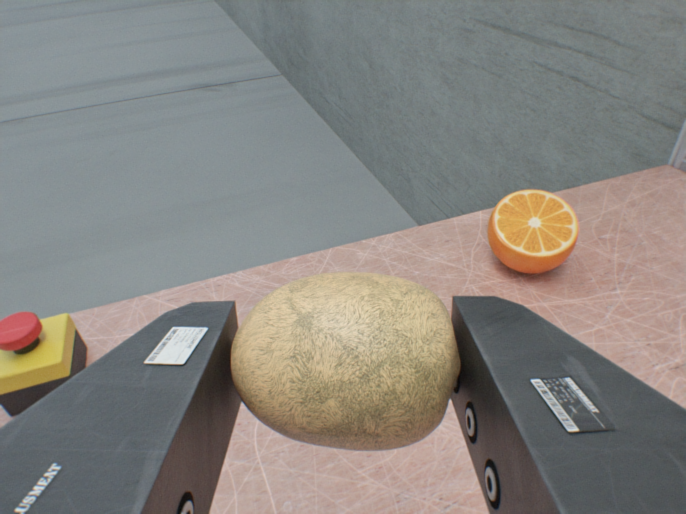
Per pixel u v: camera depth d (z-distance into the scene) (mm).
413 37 1578
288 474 378
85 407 75
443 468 376
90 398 77
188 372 84
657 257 571
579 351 88
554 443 66
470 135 1404
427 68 1543
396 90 1807
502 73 1192
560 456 63
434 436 398
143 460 64
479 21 1225
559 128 1054
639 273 549
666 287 528
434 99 1552
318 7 2437
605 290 529
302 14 2744
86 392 79
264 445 399
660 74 793
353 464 382
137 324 522
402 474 373
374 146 2178
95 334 513
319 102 2869
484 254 592
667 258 568
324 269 584
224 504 361
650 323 486
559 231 515
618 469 61
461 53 1339
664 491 58
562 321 495
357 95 2221
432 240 621
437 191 1697
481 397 88
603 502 56
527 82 1114
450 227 642
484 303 106
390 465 380
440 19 1396
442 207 1691
